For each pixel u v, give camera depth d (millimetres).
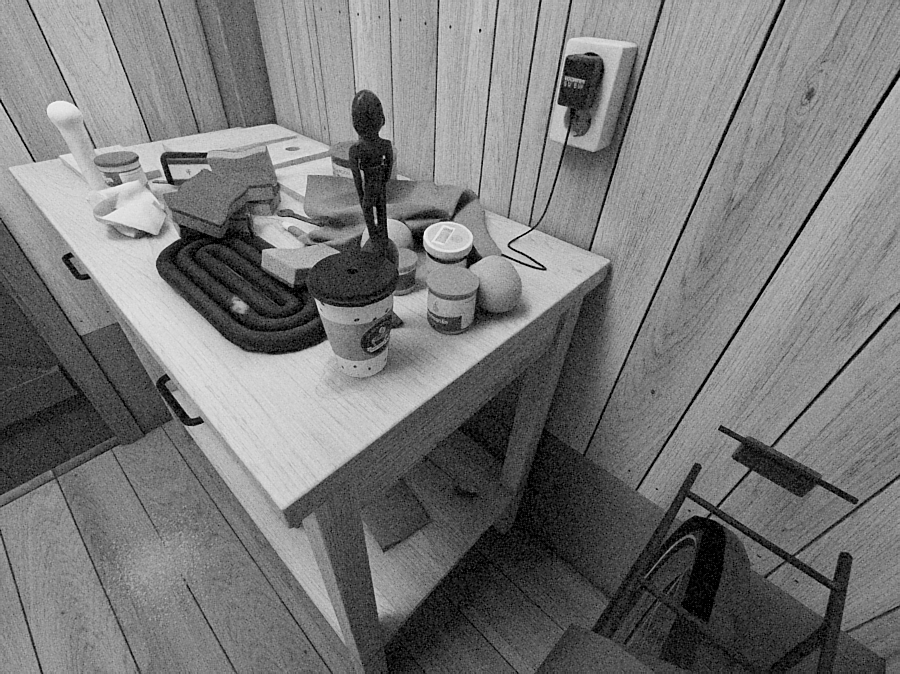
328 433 387
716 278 565
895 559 570
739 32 443
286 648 966
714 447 680
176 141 945
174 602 1026
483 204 780
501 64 636
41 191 755
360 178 389
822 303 498
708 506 443
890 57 383
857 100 408
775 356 559
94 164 708
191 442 1370
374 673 854
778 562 694
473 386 566
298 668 940
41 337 1089
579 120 572
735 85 464
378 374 446
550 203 685
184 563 1094
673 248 589
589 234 662
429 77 736
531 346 658
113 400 1250
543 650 983
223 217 585
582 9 531
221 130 1074
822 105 425
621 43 496
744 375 597
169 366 443
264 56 1045
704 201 534
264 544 1138
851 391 518
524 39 596
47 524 1154
